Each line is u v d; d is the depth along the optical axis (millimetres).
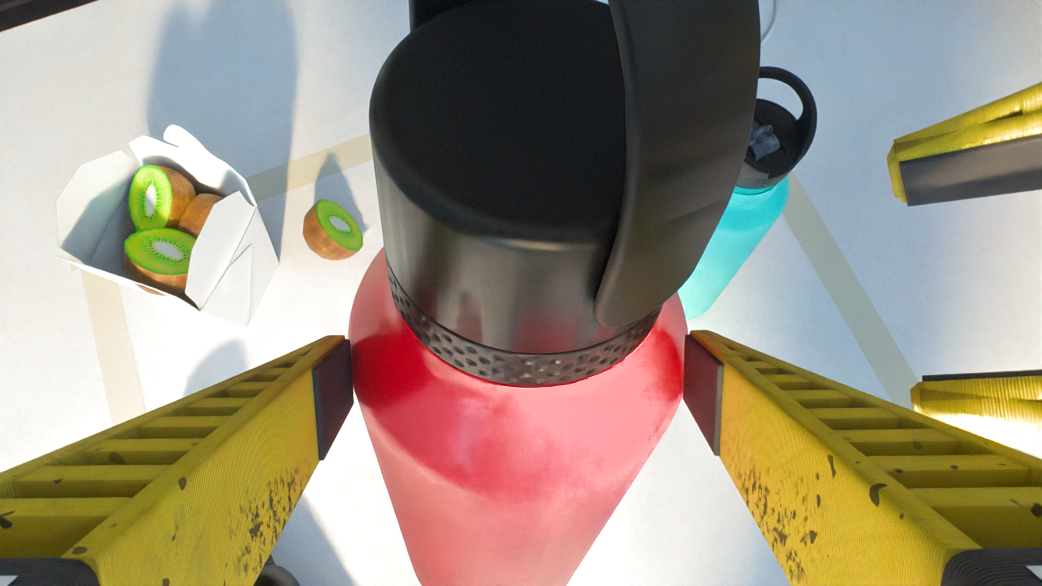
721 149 77
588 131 94
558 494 133
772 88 707
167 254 517
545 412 122
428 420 128
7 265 667
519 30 104
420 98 95
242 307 607
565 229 85
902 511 64
